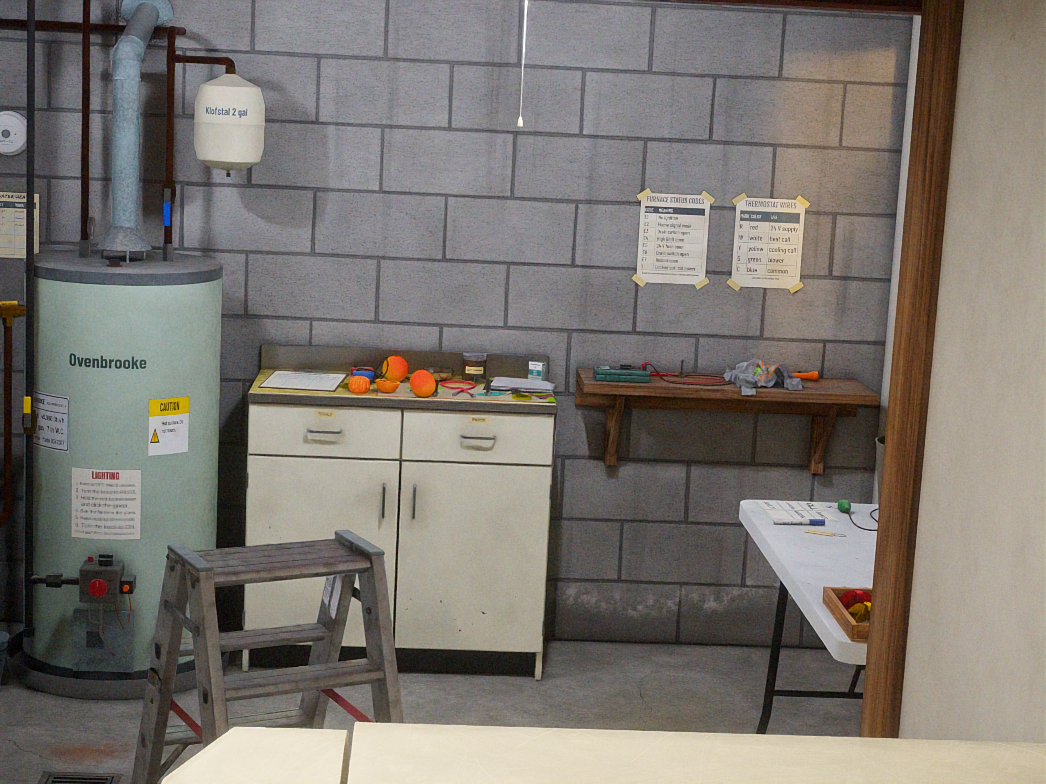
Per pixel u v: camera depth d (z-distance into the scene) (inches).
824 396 220.20
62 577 202.81
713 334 229.77
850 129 226.06
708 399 230.29
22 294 224.71
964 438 76.94
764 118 225.31
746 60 223.99
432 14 221.20
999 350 72.78
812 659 233.35
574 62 223.05
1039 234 68.61
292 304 226.56
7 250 223.47
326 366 227.27
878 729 87.11
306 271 225.93
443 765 34.09
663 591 235.33
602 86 223.70
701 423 231.69
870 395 220.45
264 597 215.66
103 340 200.58
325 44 221.25
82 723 198.63
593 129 224.55
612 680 221.42
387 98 222.72
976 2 77.75
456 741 35.33
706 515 233.82
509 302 227.78
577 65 223.13
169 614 157.44
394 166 224.18
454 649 217.97
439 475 214.10
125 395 201.94
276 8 220.23
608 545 233.90
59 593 206.62
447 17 221.35
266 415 211.88
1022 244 70.51
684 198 226.42
